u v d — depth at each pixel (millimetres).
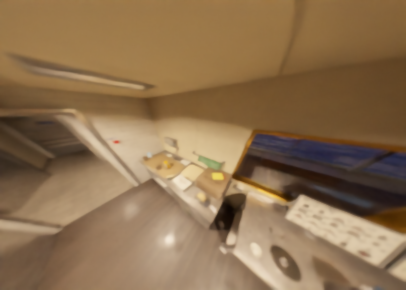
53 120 2753
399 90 316
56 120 2793
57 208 1486
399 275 475
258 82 523
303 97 452
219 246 1076
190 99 877
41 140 2733
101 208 1487
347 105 391
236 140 808
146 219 1339
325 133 470
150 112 1511
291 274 518
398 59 294
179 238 1142
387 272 532
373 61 317
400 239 479
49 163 2724
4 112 648
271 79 486
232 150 893
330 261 570
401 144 364
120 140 1336
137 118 1394
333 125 442
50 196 1691
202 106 836
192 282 851
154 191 1798
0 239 790
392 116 346
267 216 811
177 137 1405
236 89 606
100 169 2456
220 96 692
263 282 852
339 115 416
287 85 463
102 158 2885
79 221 1313
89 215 1388
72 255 1007
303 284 495
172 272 903
